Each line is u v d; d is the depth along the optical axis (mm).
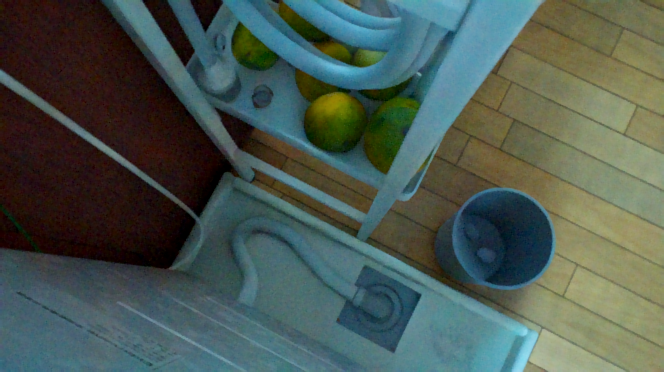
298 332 943
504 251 1105
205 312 625
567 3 1194
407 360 995
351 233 1117
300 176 1136
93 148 604
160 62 536
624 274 1103
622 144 1145
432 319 1006
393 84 474
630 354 1078
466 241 1110
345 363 857
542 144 1145
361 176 674
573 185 1133
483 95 1162
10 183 501
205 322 570
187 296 686
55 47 469
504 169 1137
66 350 283
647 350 1080
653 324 1087
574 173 1136
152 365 332
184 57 703
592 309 1092
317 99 647
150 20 482
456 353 997
